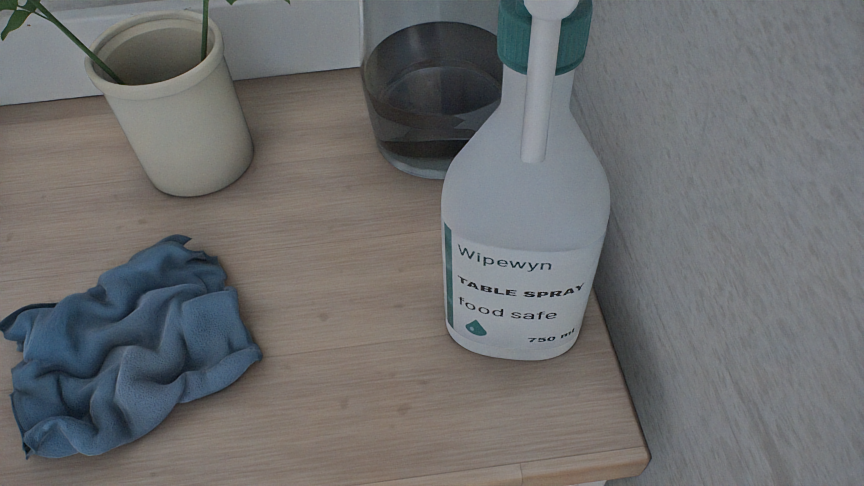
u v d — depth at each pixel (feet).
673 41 1.098
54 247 1.568
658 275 1.284
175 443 1.251
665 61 1.138
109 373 1.271
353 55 1.915
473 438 1.232
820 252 0.780
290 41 1.855
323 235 1.555
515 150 0.934
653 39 1.176
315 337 1.383
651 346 1.368
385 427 1.253
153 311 1.356
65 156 1.766
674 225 1.182
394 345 1.363
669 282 1.235
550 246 1.025
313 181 1.668
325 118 1.817
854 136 0.700
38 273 1.521
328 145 1.748
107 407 1.242
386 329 1.387
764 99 0.857
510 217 0.998
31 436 1.159
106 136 1.809
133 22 1.541
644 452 1.202
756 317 0.941
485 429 1.242
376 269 1.486
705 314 1.101
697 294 1.123
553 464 1.195
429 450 1.221
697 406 1.177
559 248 1.029
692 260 1.126
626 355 1.535
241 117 1.629
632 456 1.198
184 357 1.321
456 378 1.310
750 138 0.901
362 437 1.242
